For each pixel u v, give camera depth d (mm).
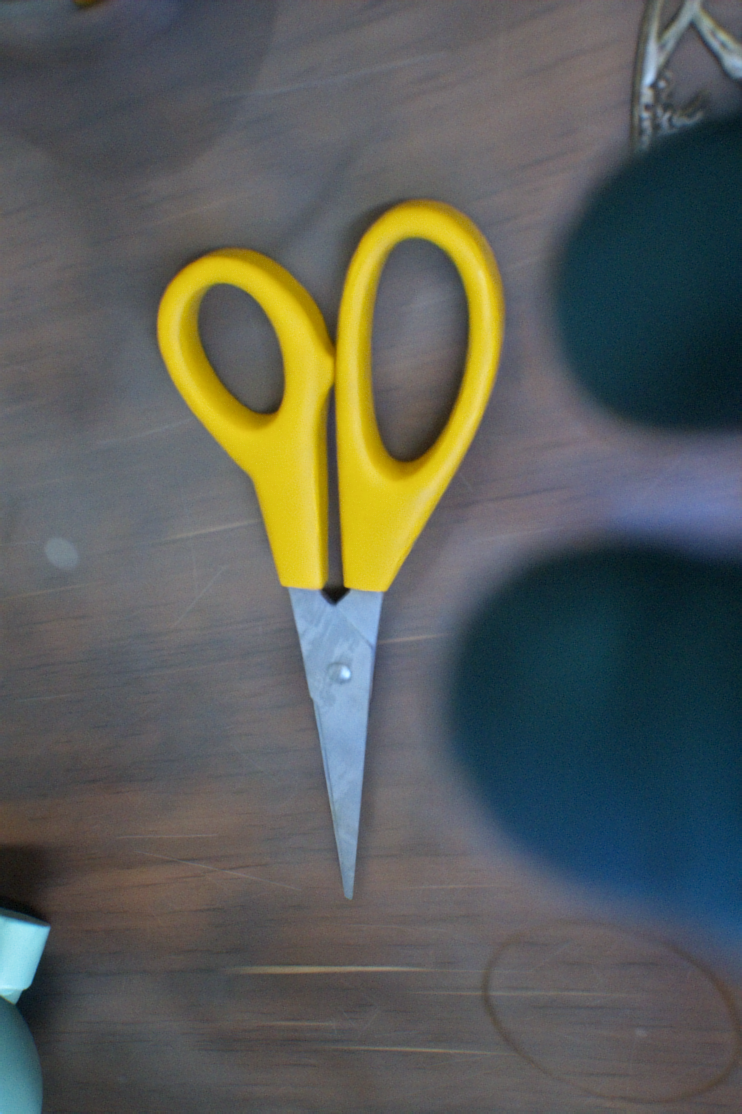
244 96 192
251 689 265
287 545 225
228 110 194
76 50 184
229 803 289
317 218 199
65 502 250
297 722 267
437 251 195
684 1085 293
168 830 301
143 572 255
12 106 205
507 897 277
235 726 273
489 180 187
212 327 216
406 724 257
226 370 220
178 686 272
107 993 349
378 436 214
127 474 241
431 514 224
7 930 286
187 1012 343
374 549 220
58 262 219
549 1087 310
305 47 185
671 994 278
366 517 216
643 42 169
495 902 279
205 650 263
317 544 223
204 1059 353
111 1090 377
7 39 178
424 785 265
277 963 318
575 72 175
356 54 183
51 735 294
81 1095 383
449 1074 321
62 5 170
